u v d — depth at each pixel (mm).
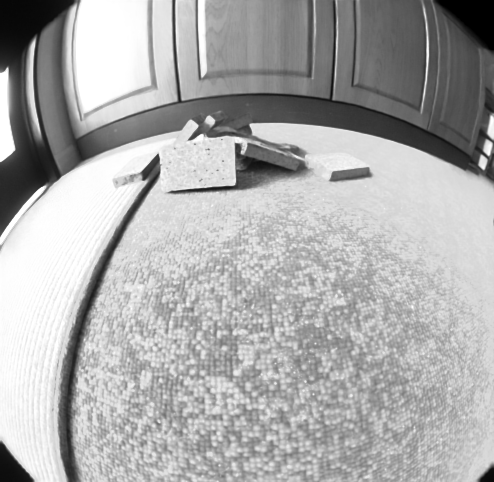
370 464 63
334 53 385
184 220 224
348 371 114
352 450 75
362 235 205
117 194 273
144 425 86
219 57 400
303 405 102
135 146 527
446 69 244
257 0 216
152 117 536
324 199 252
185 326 139
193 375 115
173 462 70
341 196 259
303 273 172
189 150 239
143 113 515
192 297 156
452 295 144
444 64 227
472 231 226
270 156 269
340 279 166
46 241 208
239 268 176
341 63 405
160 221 225
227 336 135
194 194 263
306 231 208
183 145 235
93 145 548
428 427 68
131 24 196
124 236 209
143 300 153
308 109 568
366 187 285
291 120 603
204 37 329
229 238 202
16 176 273
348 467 66
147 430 84
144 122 543
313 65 429
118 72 348
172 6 187
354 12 206
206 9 232
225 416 97
